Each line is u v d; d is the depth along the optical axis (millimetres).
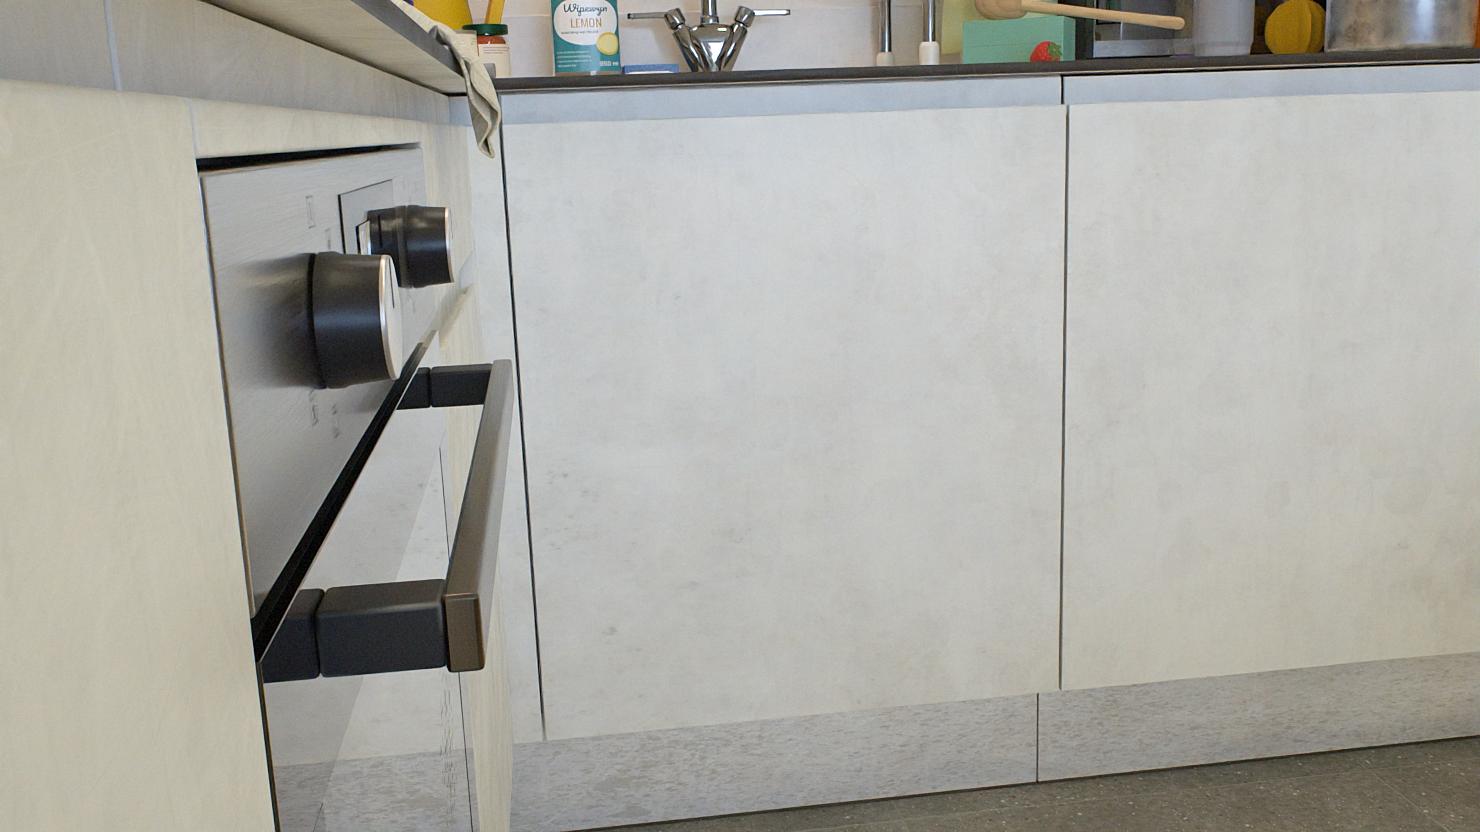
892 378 1534
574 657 1546
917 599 1593
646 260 1467
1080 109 1503
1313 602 1671
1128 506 1609
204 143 318
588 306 1468
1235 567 1645
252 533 341
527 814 1656
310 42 630
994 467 1574
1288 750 1795
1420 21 1558
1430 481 1661
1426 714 1815
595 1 1911
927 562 1586
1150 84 1525
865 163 1481
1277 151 1547
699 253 1474
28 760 194
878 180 1486
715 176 1460
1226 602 1653
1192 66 1492
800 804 1707
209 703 291
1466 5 1564
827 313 1508
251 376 351
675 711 1577
